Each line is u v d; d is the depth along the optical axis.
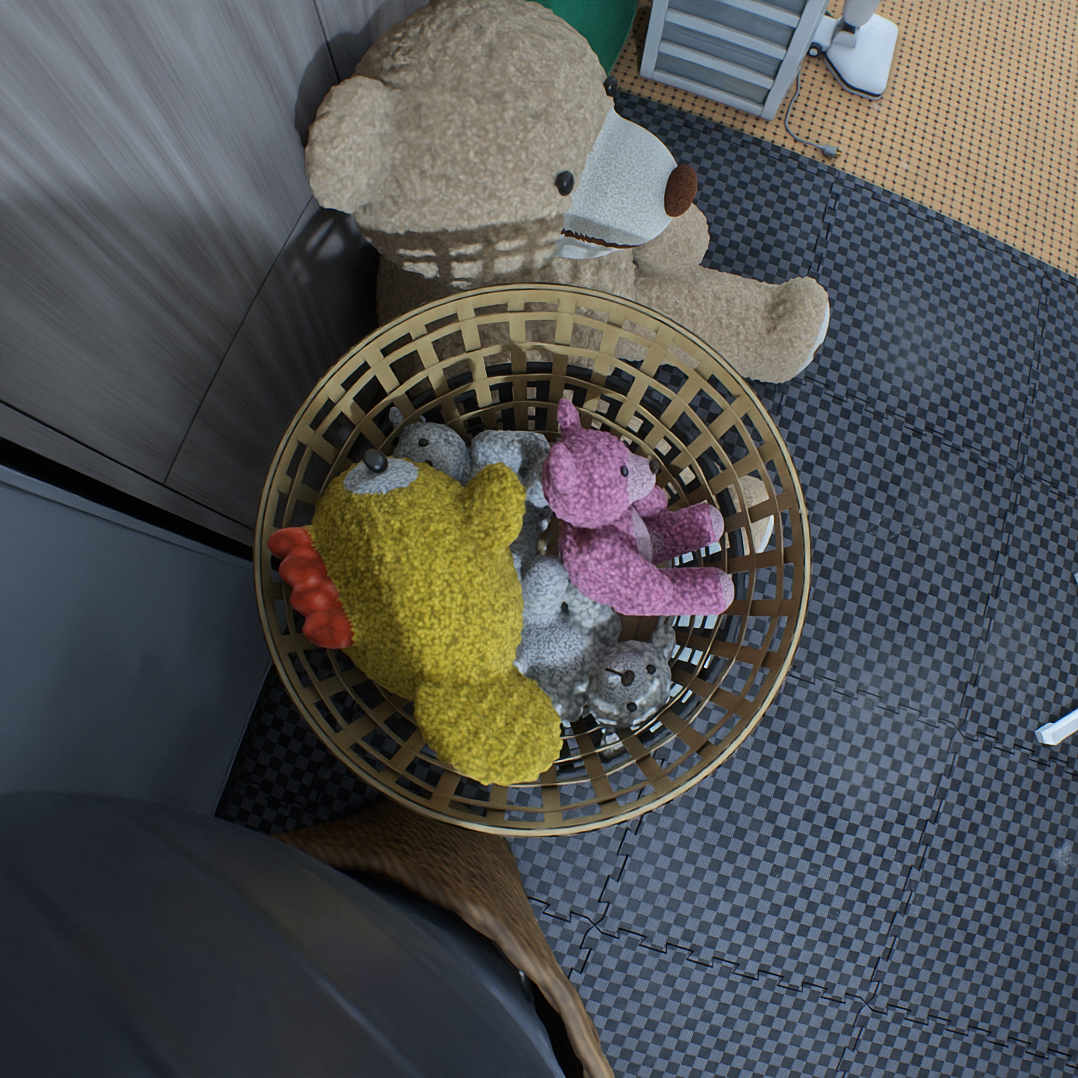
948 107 1.727
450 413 0.807
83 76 0.465
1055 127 1.734
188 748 1.078
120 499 1.260
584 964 1.269
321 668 1.367
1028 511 1.475
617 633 0.768
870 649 1.404
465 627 0.575
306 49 0.731
